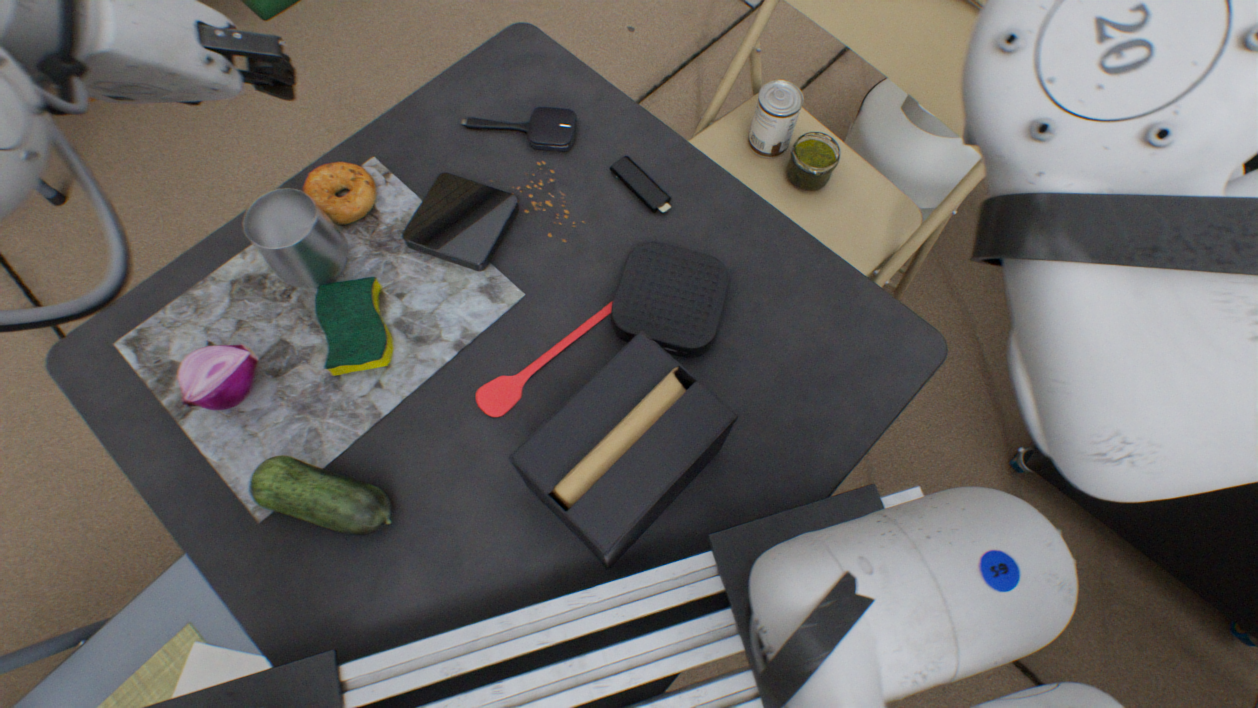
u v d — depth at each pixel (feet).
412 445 2.409
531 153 2.912
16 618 4.326
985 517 1.184
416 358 2.530
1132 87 0.508
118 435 2.412
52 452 4.745
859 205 3.900
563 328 2.593
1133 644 4.335
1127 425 0.538
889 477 4.738
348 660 2.138
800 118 4.133
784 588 1.154
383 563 2.253
